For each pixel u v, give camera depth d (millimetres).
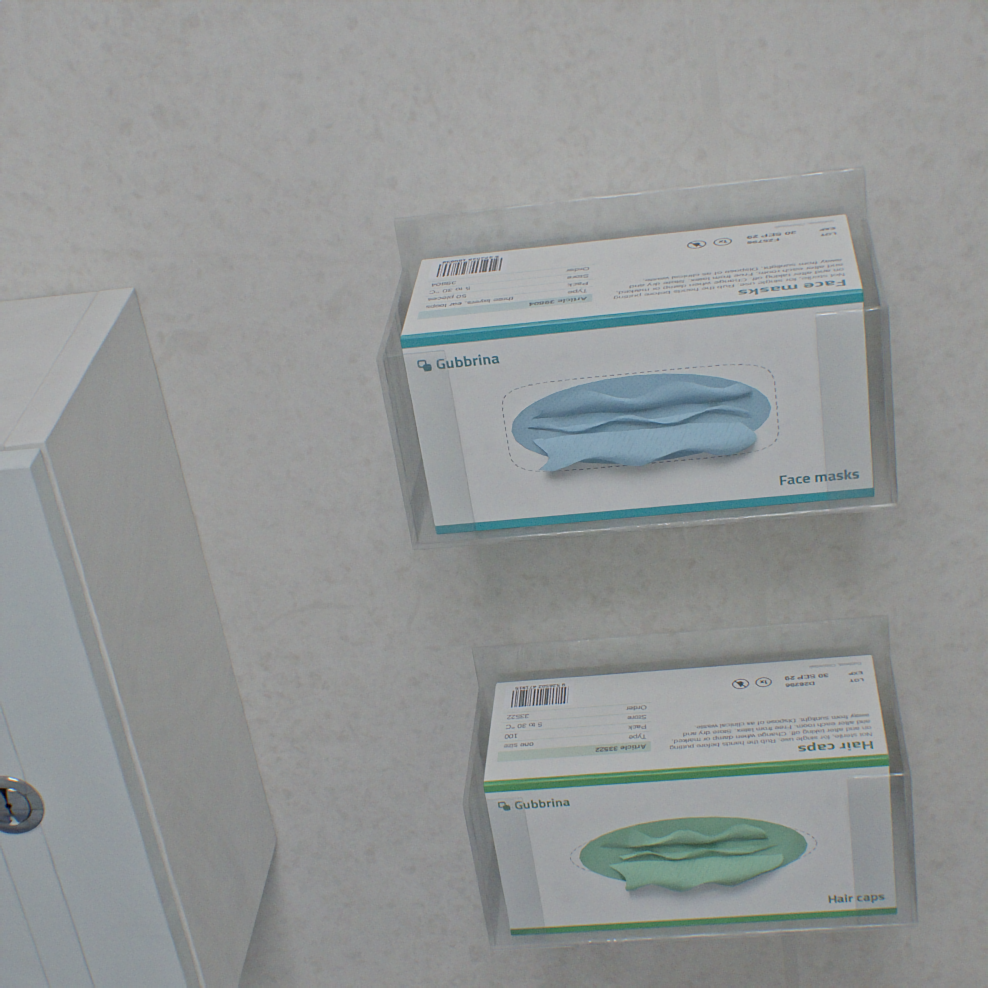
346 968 1123
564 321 801
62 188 889
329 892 1094
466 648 1001
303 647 1009
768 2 820
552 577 975
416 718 1027
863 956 1087
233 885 984
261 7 838
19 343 870
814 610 973
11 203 895
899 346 896
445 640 1000
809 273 806
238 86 857
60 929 889
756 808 922
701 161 858
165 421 939
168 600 919
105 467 847
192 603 957
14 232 902
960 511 937
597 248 864
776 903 951
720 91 841
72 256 906
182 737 922
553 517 849
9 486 769
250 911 1011
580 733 952
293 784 1056
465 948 1107
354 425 940
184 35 847
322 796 1059
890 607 968
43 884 876
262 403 938
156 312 917
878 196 860
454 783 1047
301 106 860
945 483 930
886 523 944
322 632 1003
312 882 1091
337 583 987
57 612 799
